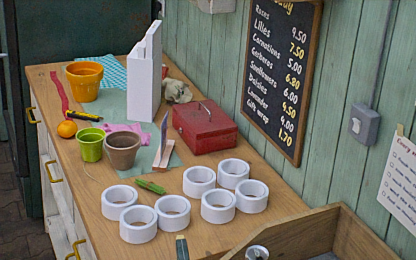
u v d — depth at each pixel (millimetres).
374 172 1398
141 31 2662
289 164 1764
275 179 1795
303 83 1604
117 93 2233
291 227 1442
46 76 2314
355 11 1387
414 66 1232
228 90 2092
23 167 2648
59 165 1907
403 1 1237
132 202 1547
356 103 1389
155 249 1457
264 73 1799
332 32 1481
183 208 1584
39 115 2225
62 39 2488
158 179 1736
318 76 1563
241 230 1556
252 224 1584
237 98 2035
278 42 1698
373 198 1414
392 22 1276
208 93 2266
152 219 1490
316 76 1572
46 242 2684
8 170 3174
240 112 1989
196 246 1481
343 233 1510
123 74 2373
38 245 2661
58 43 2486
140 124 2029
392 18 1275
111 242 1465
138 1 2593
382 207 1387
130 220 1533
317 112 1589
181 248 1210
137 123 2020
